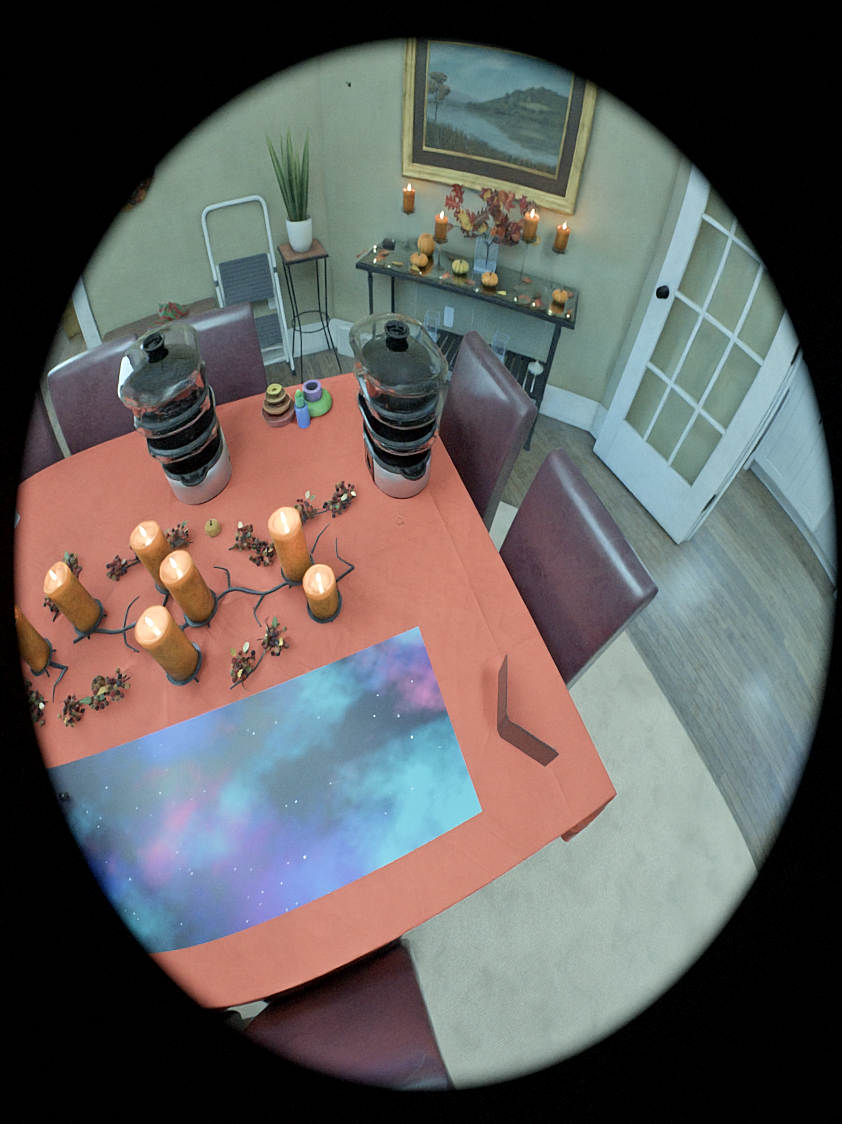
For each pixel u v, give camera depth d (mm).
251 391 1429
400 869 684
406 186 2127
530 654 927
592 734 1594
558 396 2629
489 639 942
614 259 1977
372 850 697
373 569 1024
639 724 1625
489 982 1137
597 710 1650
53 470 1141
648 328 1926
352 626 934
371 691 855
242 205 2125
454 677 886
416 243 2333
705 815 1427
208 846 669
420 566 1039
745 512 2412
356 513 1121
